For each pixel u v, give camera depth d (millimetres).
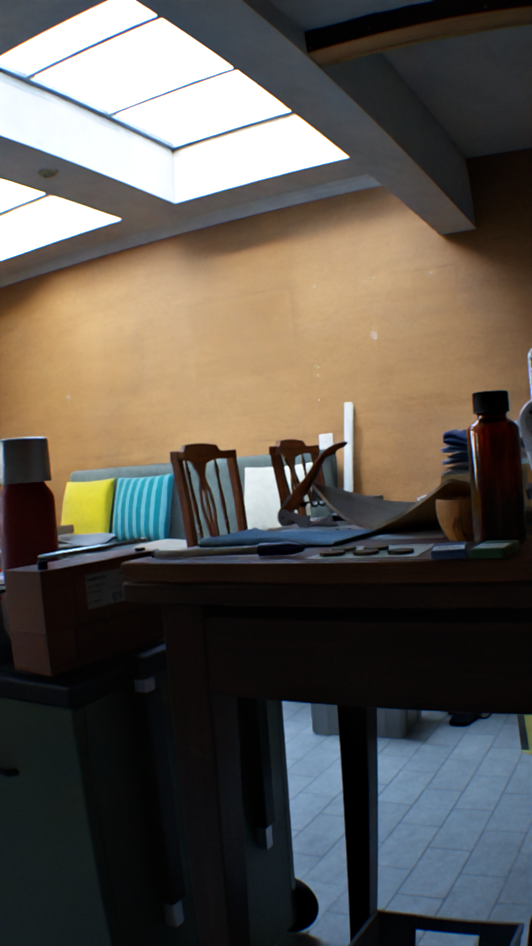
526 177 3670
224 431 4642
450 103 3134
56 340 5288
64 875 792
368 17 1894
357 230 4158
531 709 554
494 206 3770
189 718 711
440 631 589
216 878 707
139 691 845
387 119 2611
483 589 553
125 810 819
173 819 854
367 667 620
